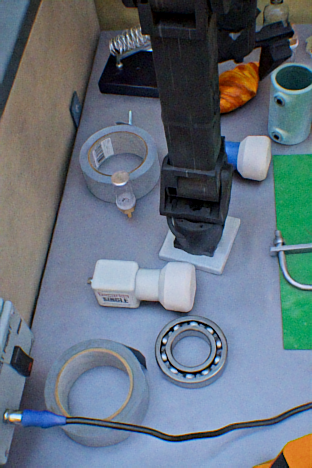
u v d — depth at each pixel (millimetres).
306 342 691
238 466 625
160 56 531
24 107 725
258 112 909
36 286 780
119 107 951
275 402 659
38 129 775
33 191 762
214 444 641
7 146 676
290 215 794
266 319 716
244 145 799
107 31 1064
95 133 861
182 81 550
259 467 558
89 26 1011
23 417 556
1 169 661
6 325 565
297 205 801
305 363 680
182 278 691
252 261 763
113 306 745
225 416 656
